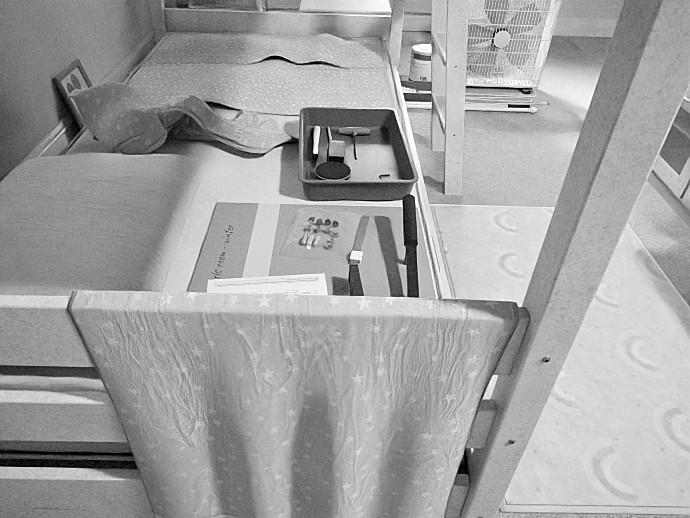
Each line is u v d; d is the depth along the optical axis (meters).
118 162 1.087
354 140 1.424
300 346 0.606
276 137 1.356
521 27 2.814
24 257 0.826
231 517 0.851
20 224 0.892
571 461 1.212
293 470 0.764
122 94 1.324
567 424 1.289
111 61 2.741
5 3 1.855
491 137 2.545
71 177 1.025
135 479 0.798
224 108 1.595
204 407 0.678
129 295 0.580
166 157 1.132
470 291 1.659
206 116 1.385
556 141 2.534
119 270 0.834
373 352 0.608
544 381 0.626
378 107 1.630
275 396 0.657
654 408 1.334
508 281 1.703
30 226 0.890
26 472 0.801
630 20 0.400
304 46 2.033
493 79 3.069
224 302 0.578
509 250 1.833
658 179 2.184
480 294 1.650
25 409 0.685
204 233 1.097
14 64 1.916
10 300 0.577
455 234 1.897
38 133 2.082
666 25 0.376
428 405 0.663
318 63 1.884
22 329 0.592
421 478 0.753
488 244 1.856
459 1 1.670
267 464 0.733
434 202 2.072
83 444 0.816
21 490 0.815
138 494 0.823
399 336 0.596
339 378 0.629
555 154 2.427
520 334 0.597
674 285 1.724
